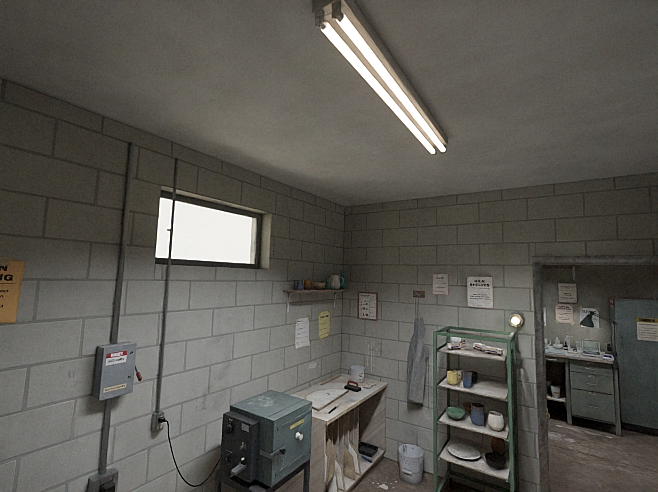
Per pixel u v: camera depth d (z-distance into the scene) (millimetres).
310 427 2179
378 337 3575
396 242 3566
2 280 1455
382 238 3664
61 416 1616
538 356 2756
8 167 1483
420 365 3181
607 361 4121
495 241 3034
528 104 1574
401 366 3402
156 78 1445
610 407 4086
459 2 1008
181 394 2145
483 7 1024
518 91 1469
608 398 4104
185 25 1131
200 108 1697
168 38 1196
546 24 1084
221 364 2414
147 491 1946
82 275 1707
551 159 2266
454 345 2722
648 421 4067
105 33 1180
